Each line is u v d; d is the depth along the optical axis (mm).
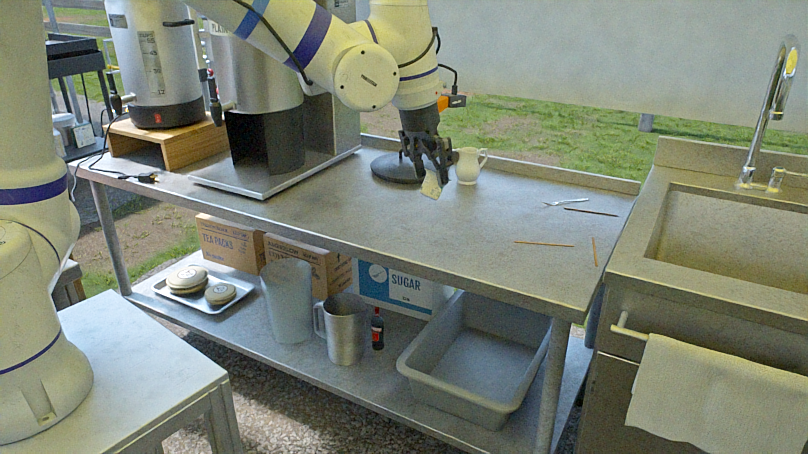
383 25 932
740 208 1349
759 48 1353
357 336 1680
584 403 1207
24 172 846
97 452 784
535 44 1624
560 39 1586
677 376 967
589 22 1527
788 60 1041
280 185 1580
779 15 1309
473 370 1694
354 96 799
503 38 1663
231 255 2218
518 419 1521
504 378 1662
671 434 1015
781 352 937
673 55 1458
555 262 1243
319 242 1379
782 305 919
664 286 981
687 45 1433
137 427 824
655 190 1355
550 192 1598
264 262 2208
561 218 1445
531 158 4132
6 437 791
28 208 860
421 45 950
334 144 1774
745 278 1404
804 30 1299
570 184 1651
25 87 808
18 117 814
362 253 1320
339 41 773
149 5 1623
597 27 1521
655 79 1501
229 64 1495
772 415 909
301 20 745
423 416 1532
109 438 806
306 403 1912
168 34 1681
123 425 828
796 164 1348
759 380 896
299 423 1832
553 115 5146
